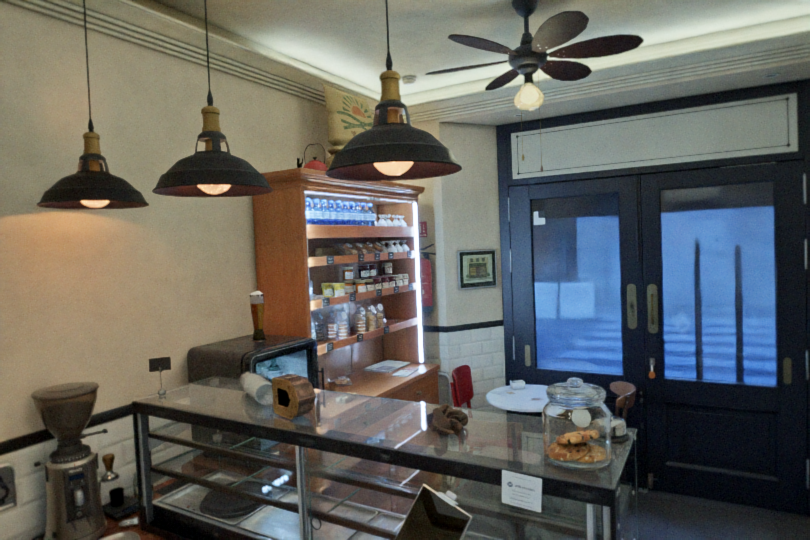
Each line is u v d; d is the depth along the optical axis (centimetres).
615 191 380.4
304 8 256.6
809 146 323.2
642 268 374.6
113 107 224.1
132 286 230.3
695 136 352.7
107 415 218.6
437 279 407.5
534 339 415.8
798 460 334.2
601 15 278.8
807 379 328.9
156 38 237.8
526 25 257.5
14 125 191.4
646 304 374.3
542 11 271.3
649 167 368.7
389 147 126.9
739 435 350.5
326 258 294.0
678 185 360.4
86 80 214.4
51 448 200.1
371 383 337.0
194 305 258.0
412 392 350.2
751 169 338.9
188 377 246.5
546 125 402.6
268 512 190.7
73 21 208.4
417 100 408.0
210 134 164.4
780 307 335.0
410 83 369.1
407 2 255.0
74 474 184.0
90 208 210.4
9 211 189.6
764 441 343.6
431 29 288.7
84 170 190.0
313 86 325.8
